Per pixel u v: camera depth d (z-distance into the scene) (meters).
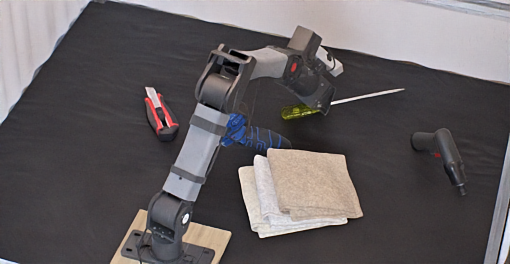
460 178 2.800
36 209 2.768
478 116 3.023
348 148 2.931
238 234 2.723
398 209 2.786
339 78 3.121
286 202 2.718
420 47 3.135
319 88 2.912
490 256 2.206
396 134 2.970
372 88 3.094
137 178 2.846
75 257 2.665
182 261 2.633
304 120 3.002
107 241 2.701
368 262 2.668
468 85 3.109
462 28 3.055
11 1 2.898
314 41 2.849
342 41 3.195
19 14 2.946
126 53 3.181
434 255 2.686
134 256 2.641
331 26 3.172
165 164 2.882
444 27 3.068
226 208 2.780
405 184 2.845
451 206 2.796
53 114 3.004
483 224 2.756
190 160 2.575
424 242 2.713
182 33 3.246
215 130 2.556
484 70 3.111
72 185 2.826
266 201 2.738
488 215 2.777
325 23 3.172
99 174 2.854
